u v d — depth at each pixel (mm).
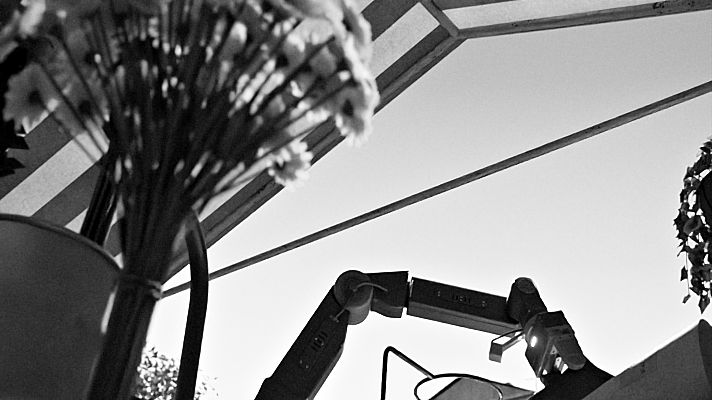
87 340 929
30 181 3892
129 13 582
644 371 1421
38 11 589
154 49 1032
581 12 3443
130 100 597
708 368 1497
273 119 573
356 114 652
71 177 3907
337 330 2094
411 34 3764
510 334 2143
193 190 583
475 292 2173
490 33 3665
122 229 577
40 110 643
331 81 631
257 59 647
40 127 3729
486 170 3421
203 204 588
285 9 524
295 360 2061
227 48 649
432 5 3659
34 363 886
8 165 1092
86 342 928
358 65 581
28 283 902
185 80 576
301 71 611
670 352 1410
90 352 933
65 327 910
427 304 2133
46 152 3809
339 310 2112
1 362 875
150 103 554
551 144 3294
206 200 595
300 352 2069
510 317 2138
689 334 1405
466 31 3727
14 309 892
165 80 602
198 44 536
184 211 574
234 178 604
